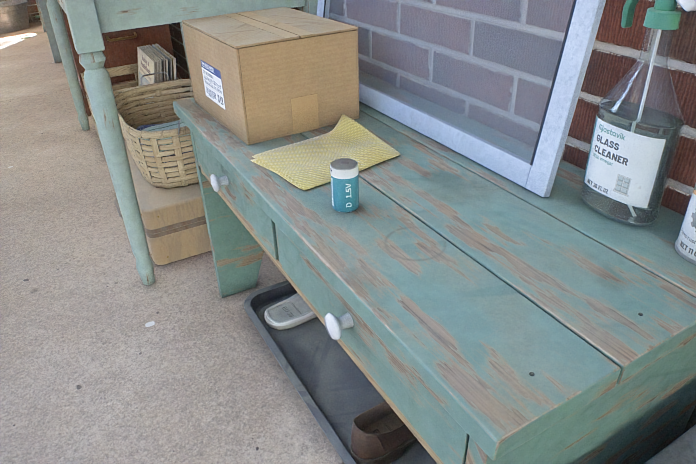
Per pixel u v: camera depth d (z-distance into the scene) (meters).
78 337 1.183
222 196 1.015
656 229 0.620
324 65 0.874
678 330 0.475
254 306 1.240
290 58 0.838
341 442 0.901
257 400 1.023
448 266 0.569
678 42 0.606
